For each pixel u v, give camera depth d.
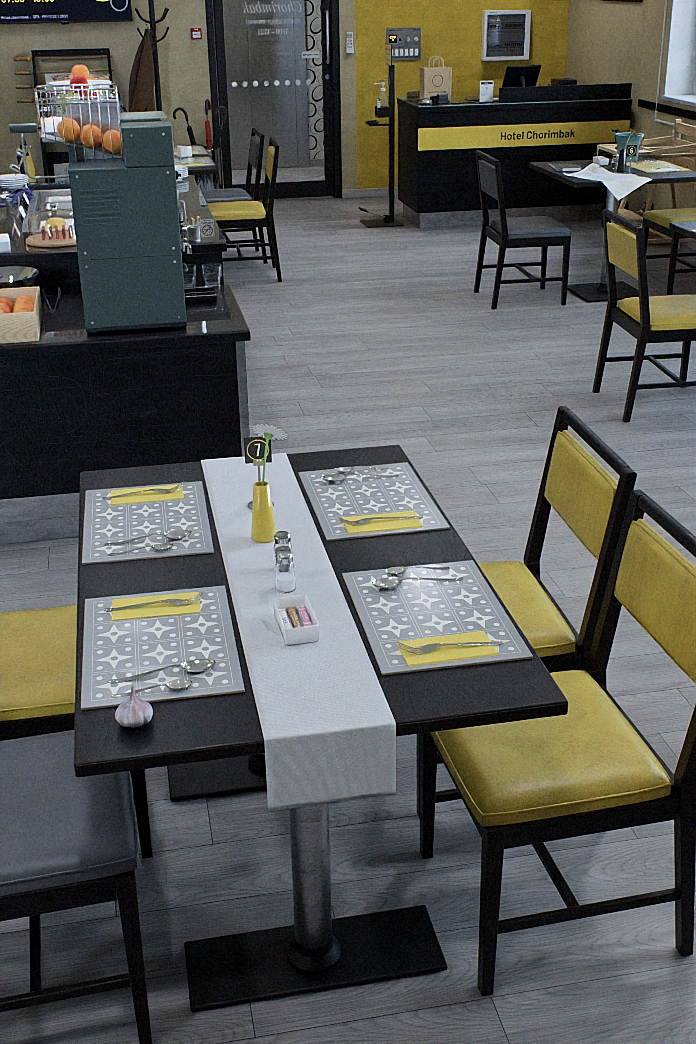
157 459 4.181
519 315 6.932
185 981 2.389
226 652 2.094
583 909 2.318
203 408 4.137
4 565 4.089
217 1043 2.250
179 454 4.189
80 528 2.585
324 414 5.433
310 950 2.375
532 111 9.033
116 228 3.887
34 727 2.526
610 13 9.492
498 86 10.468
